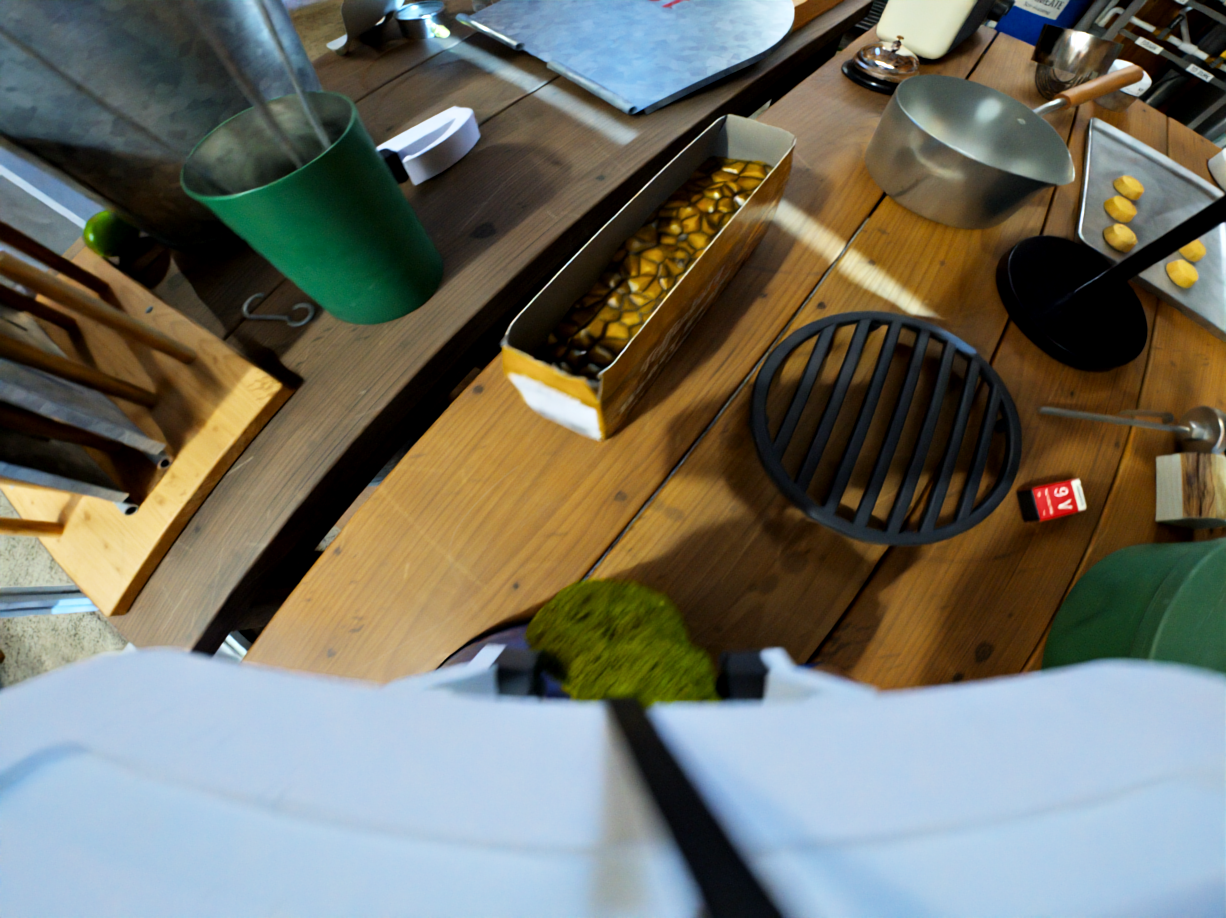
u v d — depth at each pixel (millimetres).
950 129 361
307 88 324
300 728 59
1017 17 1049
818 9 487
